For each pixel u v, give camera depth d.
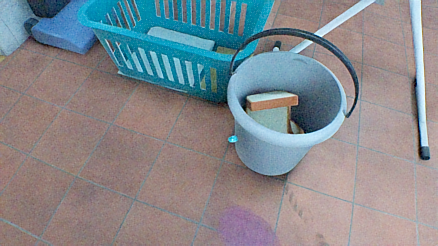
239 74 0.679
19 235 0.702
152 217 0.742
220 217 0.744
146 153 0.851
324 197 0.778
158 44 0.753
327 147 0.869
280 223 0.737
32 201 0.757
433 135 0.896
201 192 0.782
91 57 1.088
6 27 1.050
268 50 1.121
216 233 0.721
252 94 0.810
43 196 0.767
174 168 0.823
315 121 0.764
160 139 0.879
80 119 0.920
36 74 1.037
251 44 0.752
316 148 0.867
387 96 0.991
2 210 0.739
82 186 0.788
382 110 0.954
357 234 0.719
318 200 0.773
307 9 1.283
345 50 1.126
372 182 0.803
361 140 0.885
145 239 0.710
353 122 0.924
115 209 0.753
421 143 0.861
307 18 1.243
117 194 0.777
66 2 1.149
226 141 0.877
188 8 1.062
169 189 0.786
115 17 1.212
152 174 0.812
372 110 0.953
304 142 0.571
